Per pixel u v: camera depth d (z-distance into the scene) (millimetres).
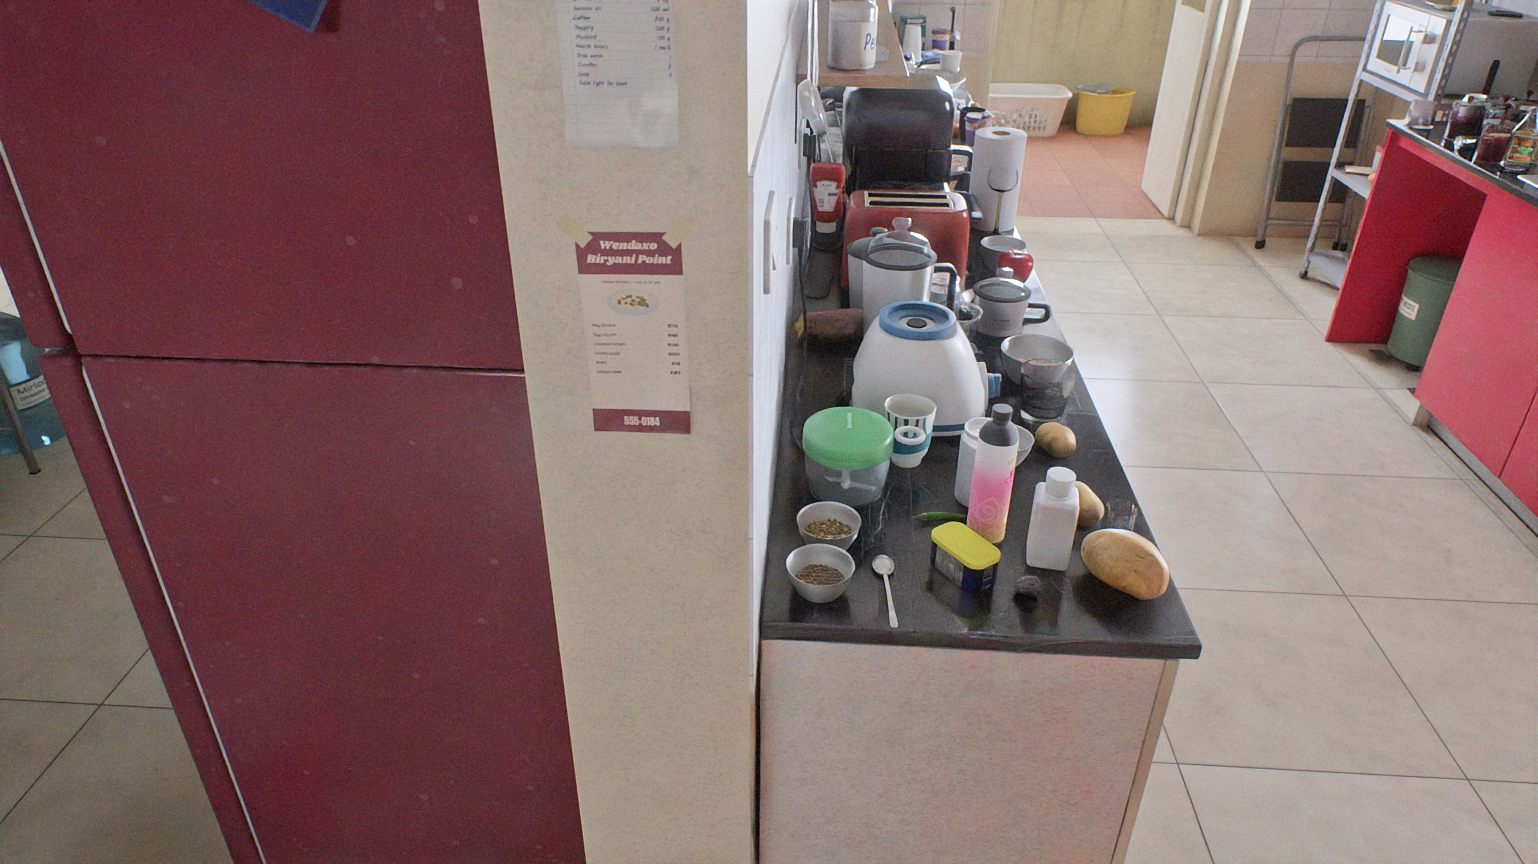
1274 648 2491
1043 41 6749
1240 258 4794
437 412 1310
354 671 1552
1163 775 2153
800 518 1423
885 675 1310
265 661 1555
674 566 1130
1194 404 3560
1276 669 2428
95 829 2026
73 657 2448
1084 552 1350
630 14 843
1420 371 3786
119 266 1237
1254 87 4703
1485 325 3042
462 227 1182
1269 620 2580
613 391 1020
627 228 937
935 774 1393
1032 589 1315
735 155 897
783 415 1744
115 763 2170
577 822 1692
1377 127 4754
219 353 1289
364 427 1330
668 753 1279
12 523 2921
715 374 1007
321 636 1521
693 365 1003
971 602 1320
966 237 2131
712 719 1244
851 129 2597
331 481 1377
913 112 2547
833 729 1364
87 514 2961
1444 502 3041
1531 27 3575
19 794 2099
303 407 1321
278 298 1244
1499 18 3594
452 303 1232
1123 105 6653
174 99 1130
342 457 1356
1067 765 1368
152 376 1313
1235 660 2454
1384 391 3648
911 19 4500
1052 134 6720
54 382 1327
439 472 1357
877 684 1318
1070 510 1326
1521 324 2886
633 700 1237
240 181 1172
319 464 1364
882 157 2609
